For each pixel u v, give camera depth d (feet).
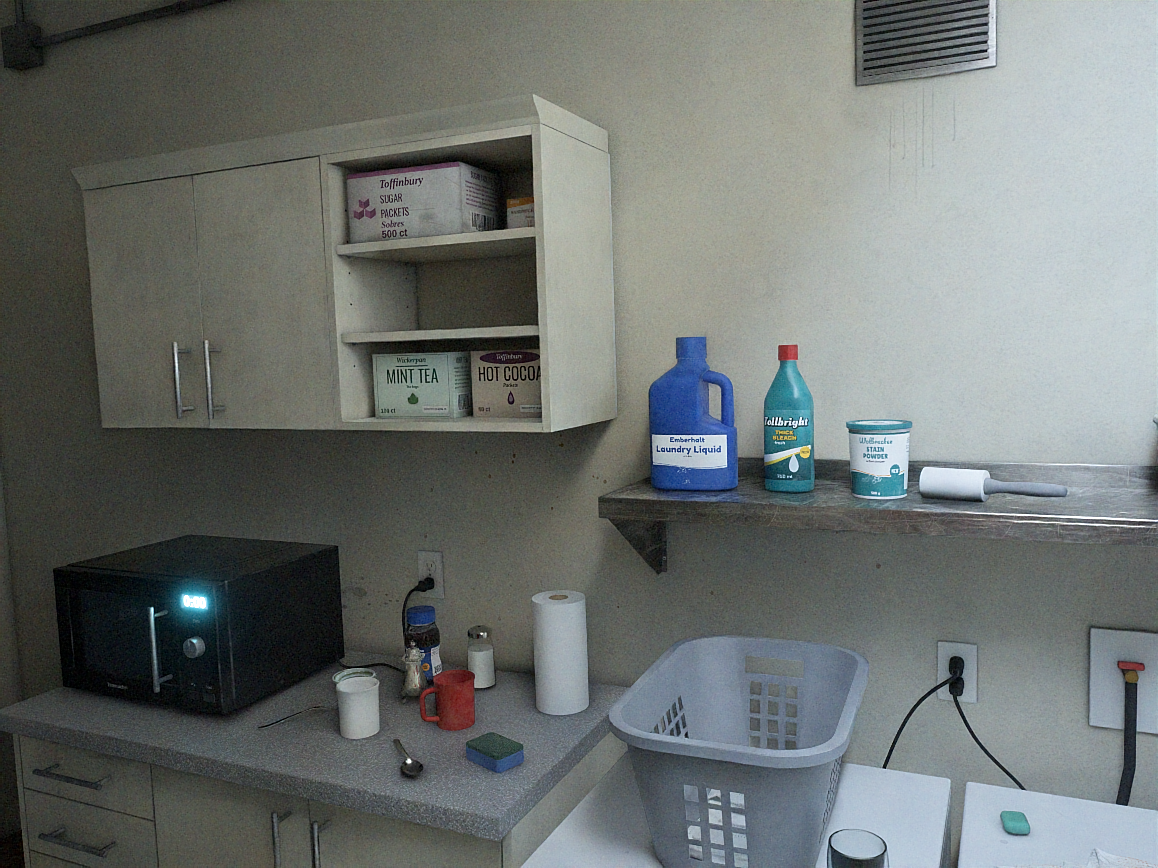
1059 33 5.190
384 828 5.341
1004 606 5.599
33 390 9.105
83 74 8.399
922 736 5.875
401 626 7.507
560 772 5.516
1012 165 5.352
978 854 4.715
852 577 5.961
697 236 6.169
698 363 5.637
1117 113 5.112
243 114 7.674
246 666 6.415
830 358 5.885
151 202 6.771
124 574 6.548
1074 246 5.261
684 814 4.473
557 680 6.158
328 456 7.650
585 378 6.031
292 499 7.857
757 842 4.361
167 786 6.073
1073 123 5.204
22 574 9.451
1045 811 5.116
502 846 5.011
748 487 5.736
